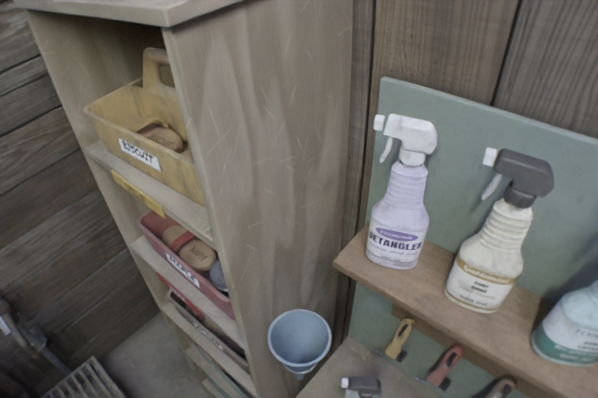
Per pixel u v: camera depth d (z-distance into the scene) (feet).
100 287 5.952
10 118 3.945
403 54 1.728
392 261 2.016
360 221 2.636
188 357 4.981
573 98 1.286
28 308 5.077
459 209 1.911
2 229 4.370
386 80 1.821
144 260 3.307
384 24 1.709
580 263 1.543
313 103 1.846
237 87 1.427
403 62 1.753
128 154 2.334
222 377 4.530
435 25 1.536
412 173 1.665
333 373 3.299
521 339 1.632
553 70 1.288
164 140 2.349
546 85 1.334
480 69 1.499
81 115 2.590
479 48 1.453
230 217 1.732
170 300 3.797
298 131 1.850
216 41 1.261
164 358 6.620
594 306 1.273
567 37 1.199
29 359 5.397
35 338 4.929
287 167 1.909
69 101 2.480
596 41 1.144
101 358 6.621
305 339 2.618
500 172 1.333
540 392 2.049
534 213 1.599
